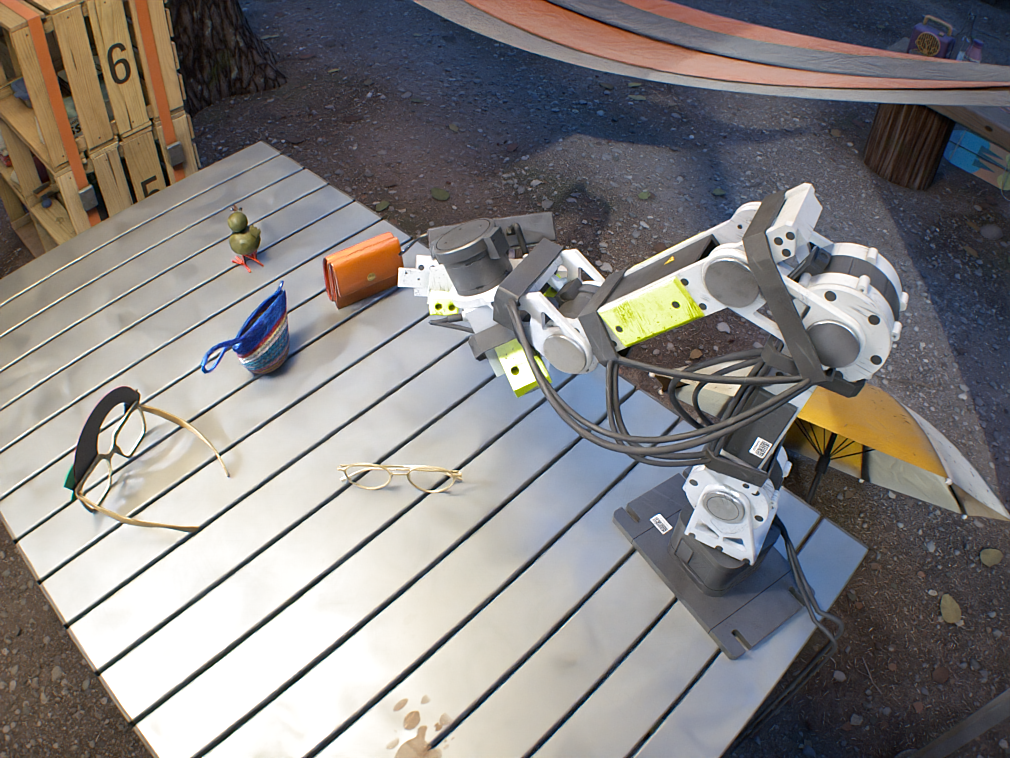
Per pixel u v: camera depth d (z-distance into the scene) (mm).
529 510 870
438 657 752
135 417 939
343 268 1023
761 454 639
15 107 1605
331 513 859
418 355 1023
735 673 743
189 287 1103
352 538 839
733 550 740
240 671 731
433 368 1008
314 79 3045
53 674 1397
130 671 720
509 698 725
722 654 757
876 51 1279
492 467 908
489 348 723
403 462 909
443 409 964
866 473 1751
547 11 1653
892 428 1177
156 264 1137
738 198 2551
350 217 1218
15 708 1339
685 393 1728
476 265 699
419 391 982
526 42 1491
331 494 877
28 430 918
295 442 923
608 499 882
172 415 887
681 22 1553
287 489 878
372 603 789
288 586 797
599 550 838
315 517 855
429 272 846
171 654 737
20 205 2322
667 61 1443
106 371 989
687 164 2681
